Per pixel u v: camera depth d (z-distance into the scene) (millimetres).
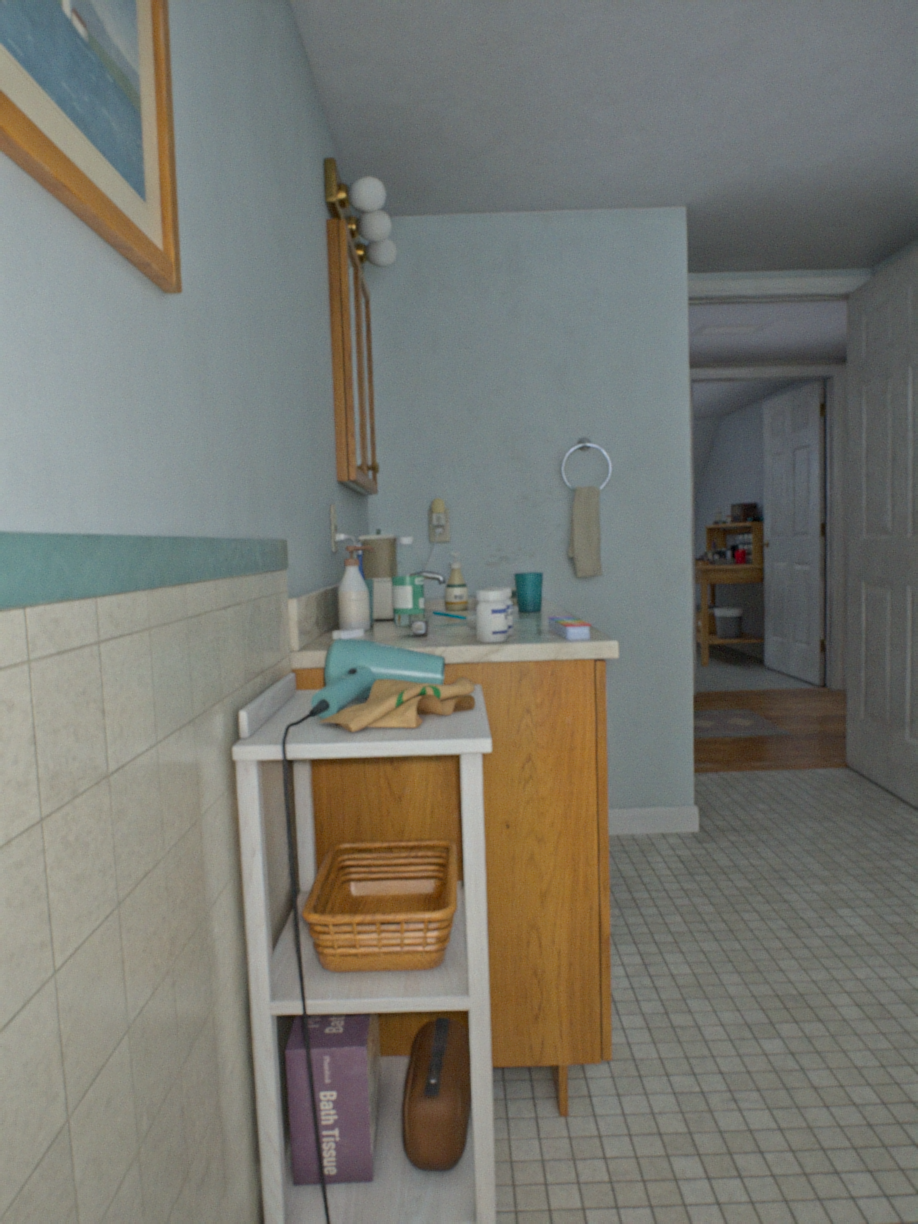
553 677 1396
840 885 2382
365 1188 1106
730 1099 1488
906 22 1737
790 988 1849
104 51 682
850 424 3433
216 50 1065
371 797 1415
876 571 3247
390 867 1311
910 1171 1295
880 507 3198
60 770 576
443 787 1413
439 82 1929
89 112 651
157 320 822
